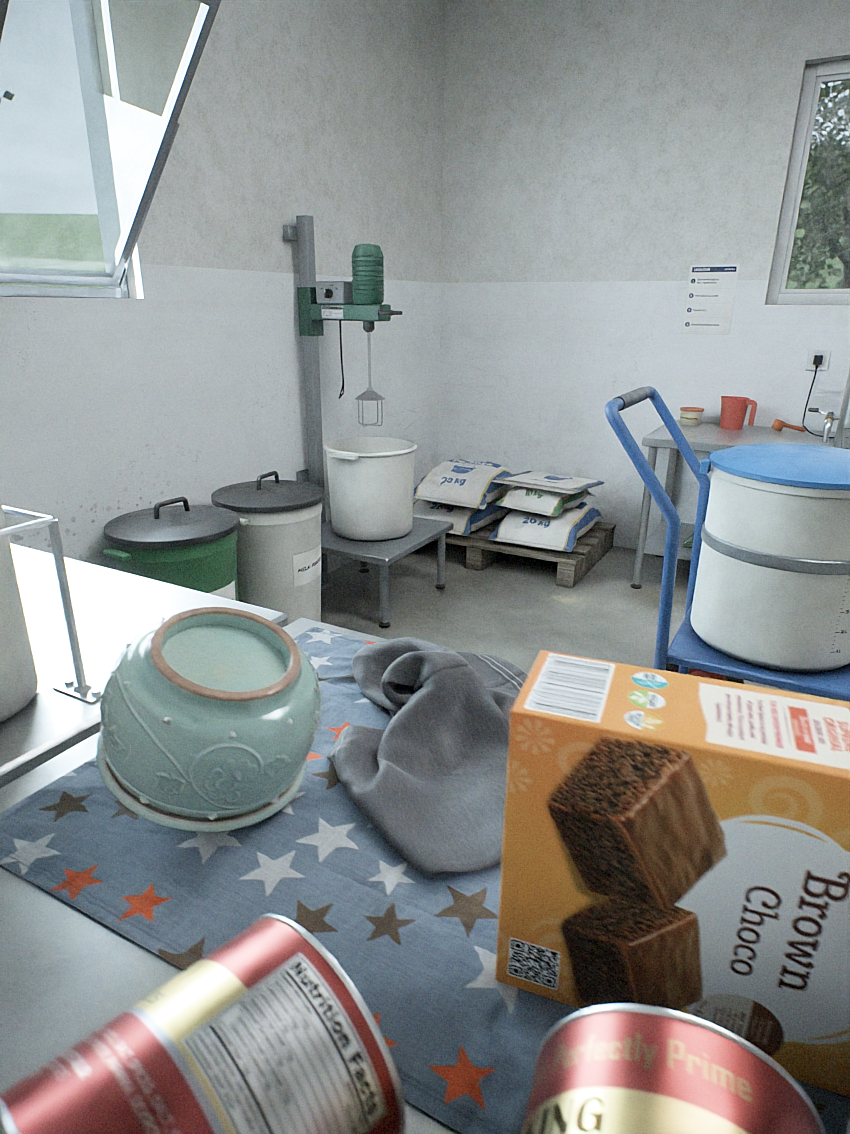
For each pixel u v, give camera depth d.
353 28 2.860
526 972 0.338
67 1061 0.223
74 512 2.155
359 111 2.984
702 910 0.292
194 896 0.396
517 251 3.588
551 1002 0.337
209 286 2.453
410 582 3.288
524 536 3.347
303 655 0.476
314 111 2.749
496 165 3.511
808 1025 0.292
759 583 1.551
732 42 2.918
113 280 2.190
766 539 1.517
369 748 0.512
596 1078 0.220
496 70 3.379
